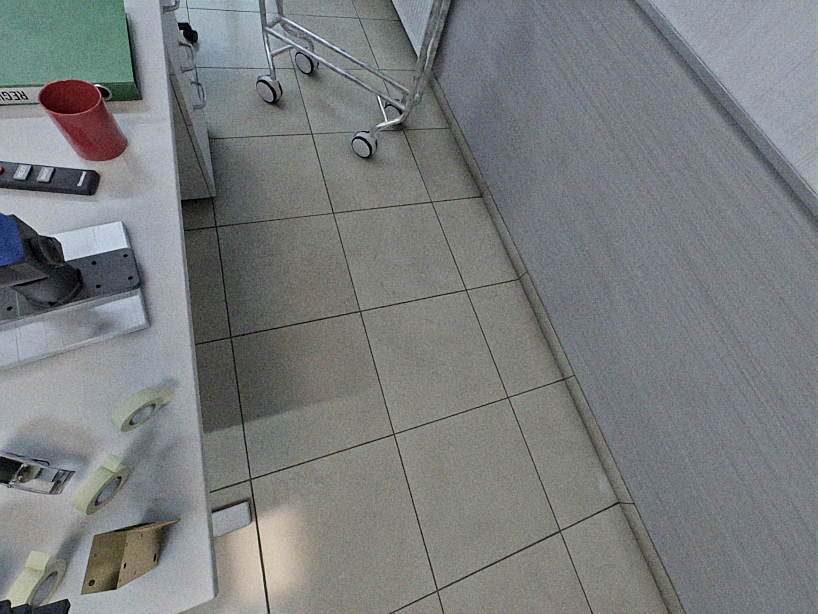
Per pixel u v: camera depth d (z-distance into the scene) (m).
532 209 1.544
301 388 1.292
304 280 1.465
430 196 1.793
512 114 1.552
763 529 0.945
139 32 0.814
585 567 1.252
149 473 0.489
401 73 2.142
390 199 1.731
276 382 1.282
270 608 1.028
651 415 1.188
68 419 0.494
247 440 1.188
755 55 0.785
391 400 1.344
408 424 1.321
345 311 1.449
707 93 0.891
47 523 0.446
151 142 0.703
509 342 1.552
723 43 0.833
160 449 0.502
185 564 0.458
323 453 1.221
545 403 1.472
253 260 1.452
